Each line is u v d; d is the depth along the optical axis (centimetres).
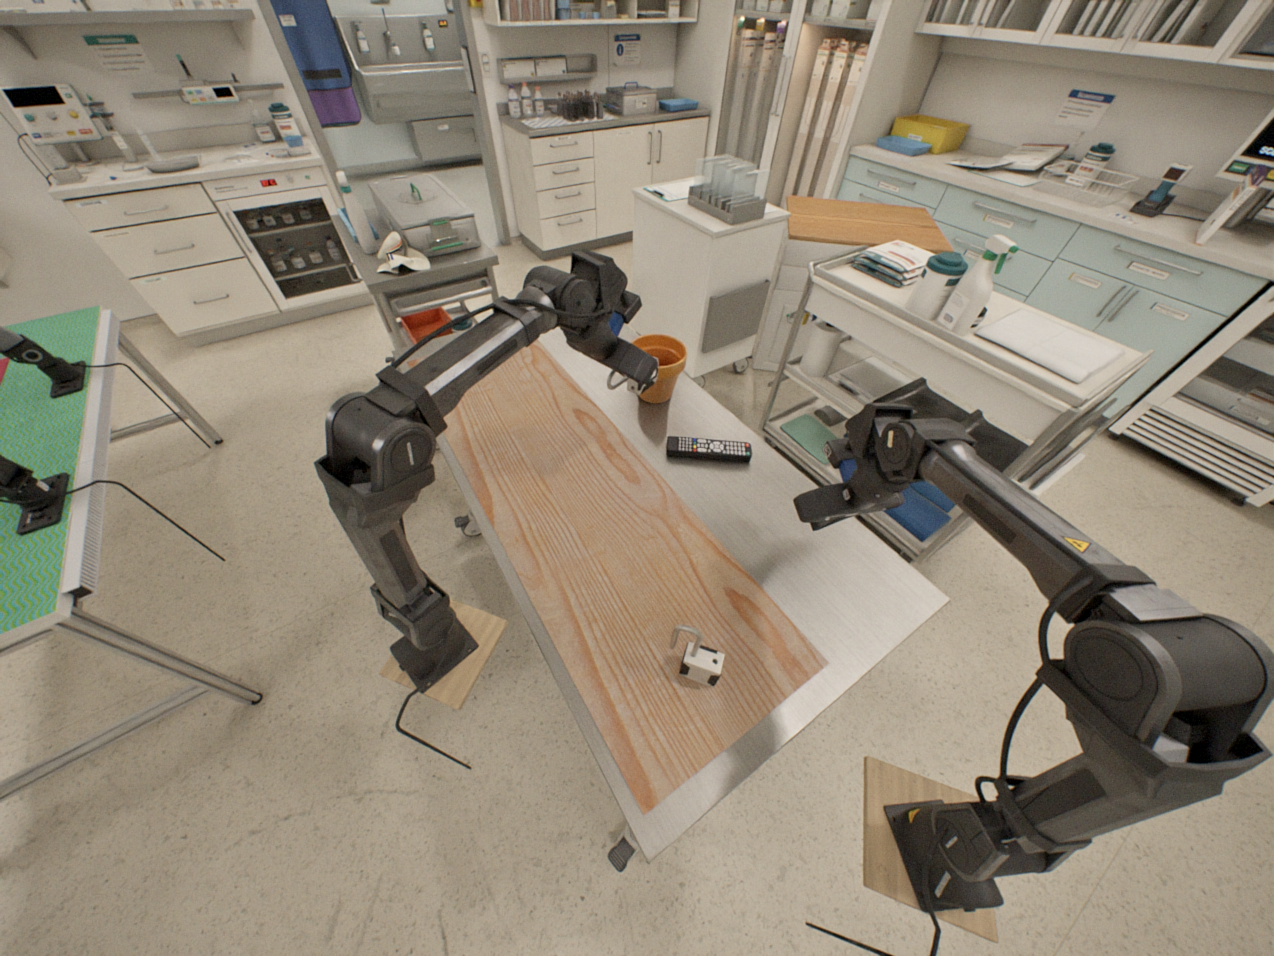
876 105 272.9
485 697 147.4
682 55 357.4
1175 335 201.2
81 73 220.6
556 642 70.3
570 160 353.8
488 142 332.3
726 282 208.8
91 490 112.6
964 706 148.0
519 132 308.2
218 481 206.8
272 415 237.6
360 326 297.7
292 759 134.9
